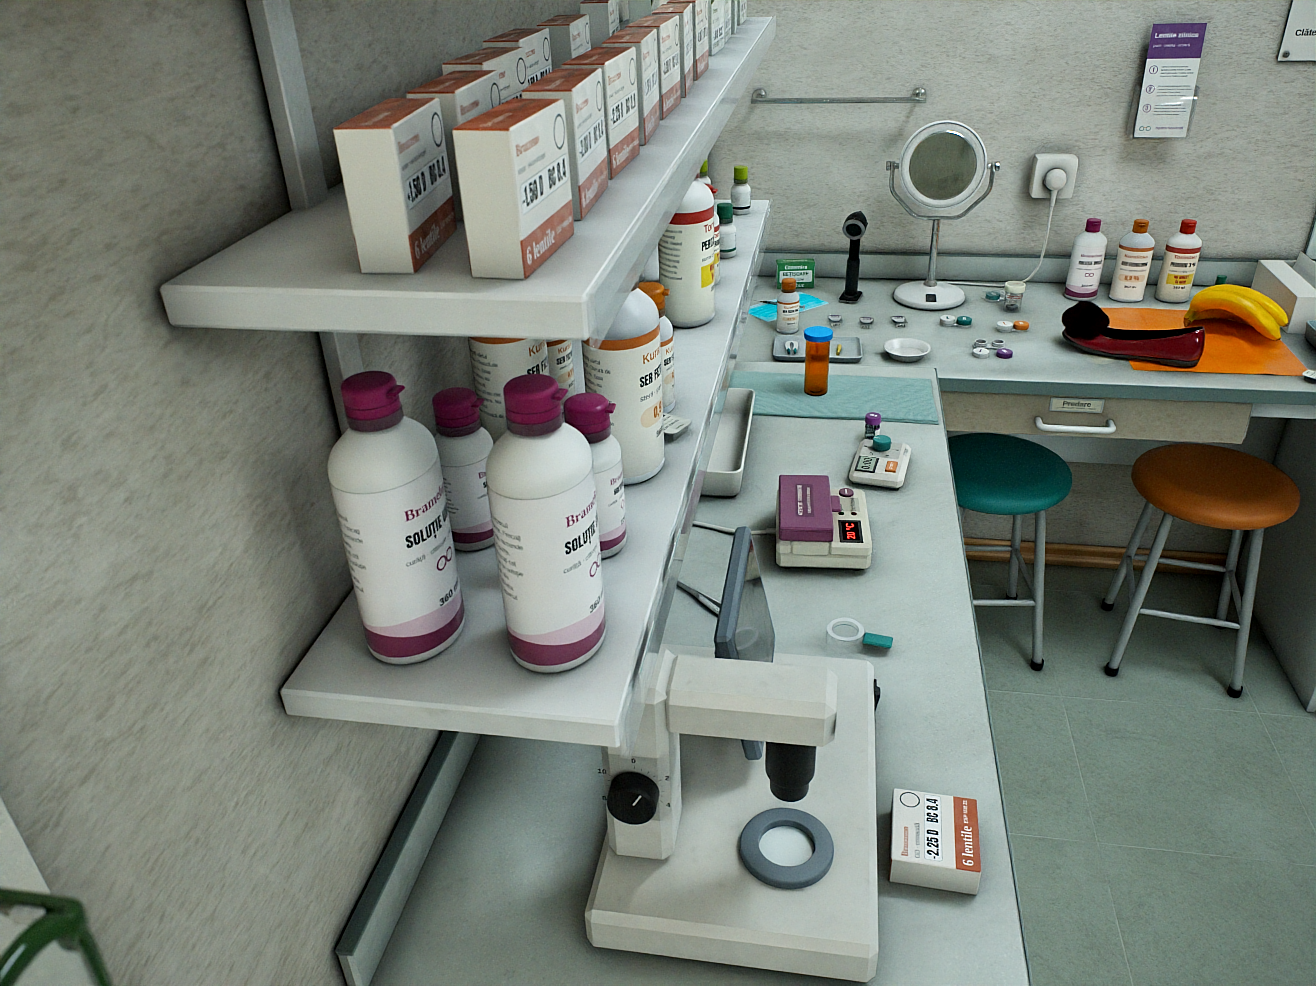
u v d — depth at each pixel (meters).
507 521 0.529
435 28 0.749
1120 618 2.434
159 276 0.460
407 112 0.451
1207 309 1.964
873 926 0.680
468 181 0.426
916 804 0.786
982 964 0.697
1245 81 2.016
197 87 0.480
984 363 1.903
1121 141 2.109
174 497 0.480
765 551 1.140
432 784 0.788
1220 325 2.018
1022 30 2.036
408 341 0.733
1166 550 2.572
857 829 0.746
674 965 0.704
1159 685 2.229
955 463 2.158
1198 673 2.258
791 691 0.644
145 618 0.464
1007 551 2.644
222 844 0.536
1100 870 1.819
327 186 0.606
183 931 0.506
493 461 0.527
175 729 0.491
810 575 1.097
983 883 0.753
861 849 0.731
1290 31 1.954
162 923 0.489
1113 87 2.060
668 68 0.748
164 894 0.489
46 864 0.412
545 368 0.759
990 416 1.903
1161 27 1.969
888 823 0.804
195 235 0.484
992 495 2.059
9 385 0.380
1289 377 1.806
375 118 0.441
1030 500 2.048
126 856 0.461
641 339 0.707
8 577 0.385
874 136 2.185
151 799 0.476
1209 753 2.052
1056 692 2.220
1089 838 1.881
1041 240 2.238
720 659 0.673
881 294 2.242
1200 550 2.559
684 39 0.801
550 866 0.779
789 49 2.125
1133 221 2.185
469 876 0.774
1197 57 1.980
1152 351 1.861
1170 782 1.990
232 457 0.525
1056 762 2.045
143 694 0.466
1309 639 2.146
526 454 0.519
